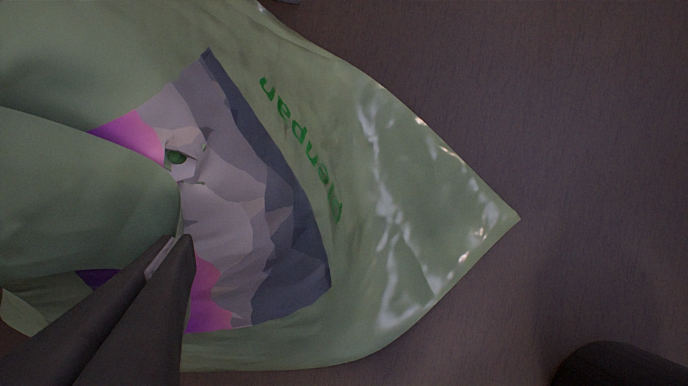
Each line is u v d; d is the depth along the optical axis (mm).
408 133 362
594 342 351
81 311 146
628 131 362
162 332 136
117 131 190
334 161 328
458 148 365
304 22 376
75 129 169
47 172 167
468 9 373
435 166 358
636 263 355
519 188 361
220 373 357
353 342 340
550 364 351
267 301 285
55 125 164
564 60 368
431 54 371
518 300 355
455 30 372
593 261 356
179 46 220
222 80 242
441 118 367
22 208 164
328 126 337
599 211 358
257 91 269
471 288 356
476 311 355
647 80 365
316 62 352
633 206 358
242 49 277
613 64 367
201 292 266
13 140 155
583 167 361
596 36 369
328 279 306
